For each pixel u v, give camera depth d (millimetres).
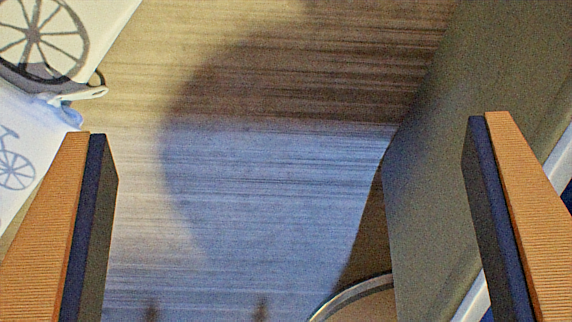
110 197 103
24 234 91
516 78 226
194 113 316
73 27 281
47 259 88
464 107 257
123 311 378
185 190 338
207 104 314
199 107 314
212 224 349
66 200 94
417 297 252
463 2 281
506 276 87
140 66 302
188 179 335
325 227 354
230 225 350
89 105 311
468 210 234
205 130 321
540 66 214
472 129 101
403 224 284
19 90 289
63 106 297
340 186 341
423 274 254
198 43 298
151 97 311
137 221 346
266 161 331
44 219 92
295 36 298
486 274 96
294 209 347
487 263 95
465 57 266
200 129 320
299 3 291
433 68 295
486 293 182
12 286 86
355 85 312
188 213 345
